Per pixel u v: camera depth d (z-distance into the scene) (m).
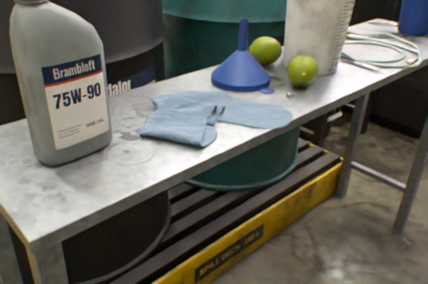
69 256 0.992
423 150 1.337
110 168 0.548
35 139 0.535
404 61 0.969
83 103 0.535
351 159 1.557
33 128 0.527
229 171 1.380
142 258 1.121
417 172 1.375
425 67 1.906
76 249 0.987
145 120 0.674
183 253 1.164
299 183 1.491
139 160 0.567
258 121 0.675
